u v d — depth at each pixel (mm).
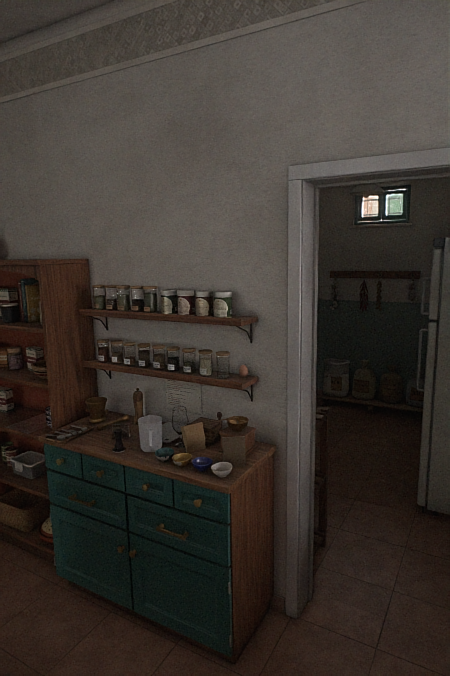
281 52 1818
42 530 2690
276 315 2021
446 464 2944
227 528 1802
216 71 1968
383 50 1640
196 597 1956
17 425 2676
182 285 2242
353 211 5129
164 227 2237
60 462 2209
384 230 4997
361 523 2998
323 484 2690
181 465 1905
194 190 2119
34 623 2227
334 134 1771
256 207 1982
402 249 4939
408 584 2444
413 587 2422
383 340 5198
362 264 5173
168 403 2406
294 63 1801
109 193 2372
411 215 4840
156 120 2157
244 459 1919
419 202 4781
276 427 2116
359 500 3277
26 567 2630
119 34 2175
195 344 2263
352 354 5402
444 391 2876
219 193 2058
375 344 5250
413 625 2176
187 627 2004
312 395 2139
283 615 2249
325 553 2707
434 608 2277
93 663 2003
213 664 1988
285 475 2135
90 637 2139
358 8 1657
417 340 5018
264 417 2138
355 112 1721
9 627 2206
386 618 2220
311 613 2259
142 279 2359
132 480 2021
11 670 1976
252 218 2000
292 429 2061
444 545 2761
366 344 5301
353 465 3812
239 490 1853
